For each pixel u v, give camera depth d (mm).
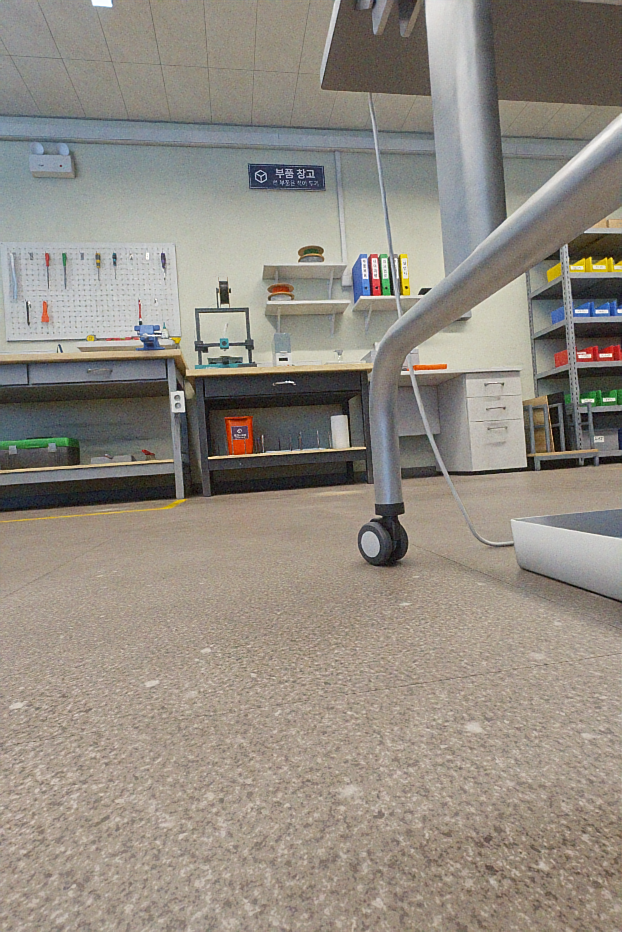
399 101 3396
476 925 140
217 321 3472
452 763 215
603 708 251
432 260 3744
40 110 3247
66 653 388
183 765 227
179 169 3450
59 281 3287
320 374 2946
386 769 214
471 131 351
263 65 3013
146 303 3375
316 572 618
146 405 3383
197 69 3007
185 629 428
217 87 3159
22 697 313
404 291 3429
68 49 2805
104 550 947
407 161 3727
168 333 3395
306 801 197
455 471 3401
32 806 206
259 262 3529
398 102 3405
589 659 310
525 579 513
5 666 370
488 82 348
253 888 158
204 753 236
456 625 389
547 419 3177
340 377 2966
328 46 611
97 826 191
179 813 195
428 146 3704
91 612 505
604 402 3486
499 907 145
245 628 419
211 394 2840
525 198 3881
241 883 160
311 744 237
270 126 3549
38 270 3267
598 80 691
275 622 429
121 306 3348
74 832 189
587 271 3520
